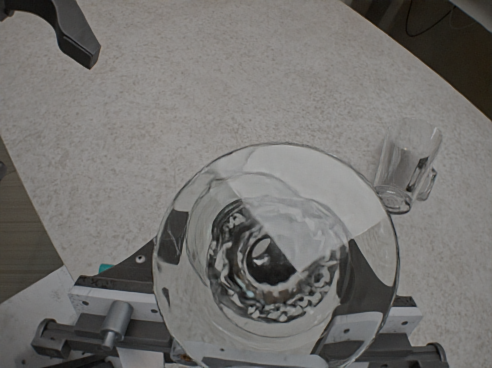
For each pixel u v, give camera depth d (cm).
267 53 50.2
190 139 39.8
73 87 41.7
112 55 45.6
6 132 36.8
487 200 41.7
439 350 11.1
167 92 43.2
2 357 46.3
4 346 47.3
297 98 46.0
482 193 42.2
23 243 99.9
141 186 35.8
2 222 102.1
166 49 47.6
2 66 42.1
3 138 36.4
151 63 45.7
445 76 122.9
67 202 33.6
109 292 11.1
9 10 15.3
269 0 58.5
